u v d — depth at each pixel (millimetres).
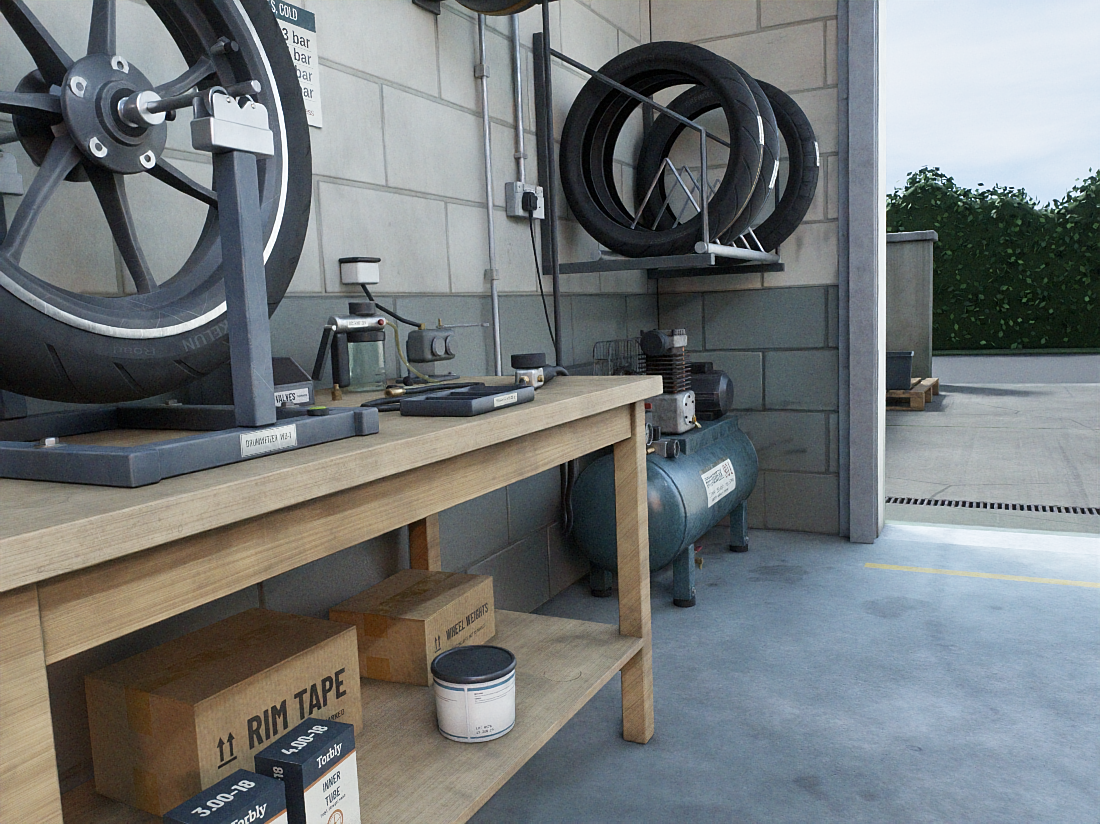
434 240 2058
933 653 2115
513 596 2422
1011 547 2963
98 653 1303
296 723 1245
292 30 1627
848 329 3095
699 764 1650
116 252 1322
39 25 867
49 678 1236
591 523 2429
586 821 1482
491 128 2280
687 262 2342
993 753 1645
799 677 2012
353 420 991
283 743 1023
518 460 1271
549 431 1358
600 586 2629
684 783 1587
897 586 2614
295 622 1372
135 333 922
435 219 2060
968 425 5736
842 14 2980
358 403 1387
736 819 1469
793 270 3164
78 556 620
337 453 877
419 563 1927
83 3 1265
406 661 1532
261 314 865
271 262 1092
